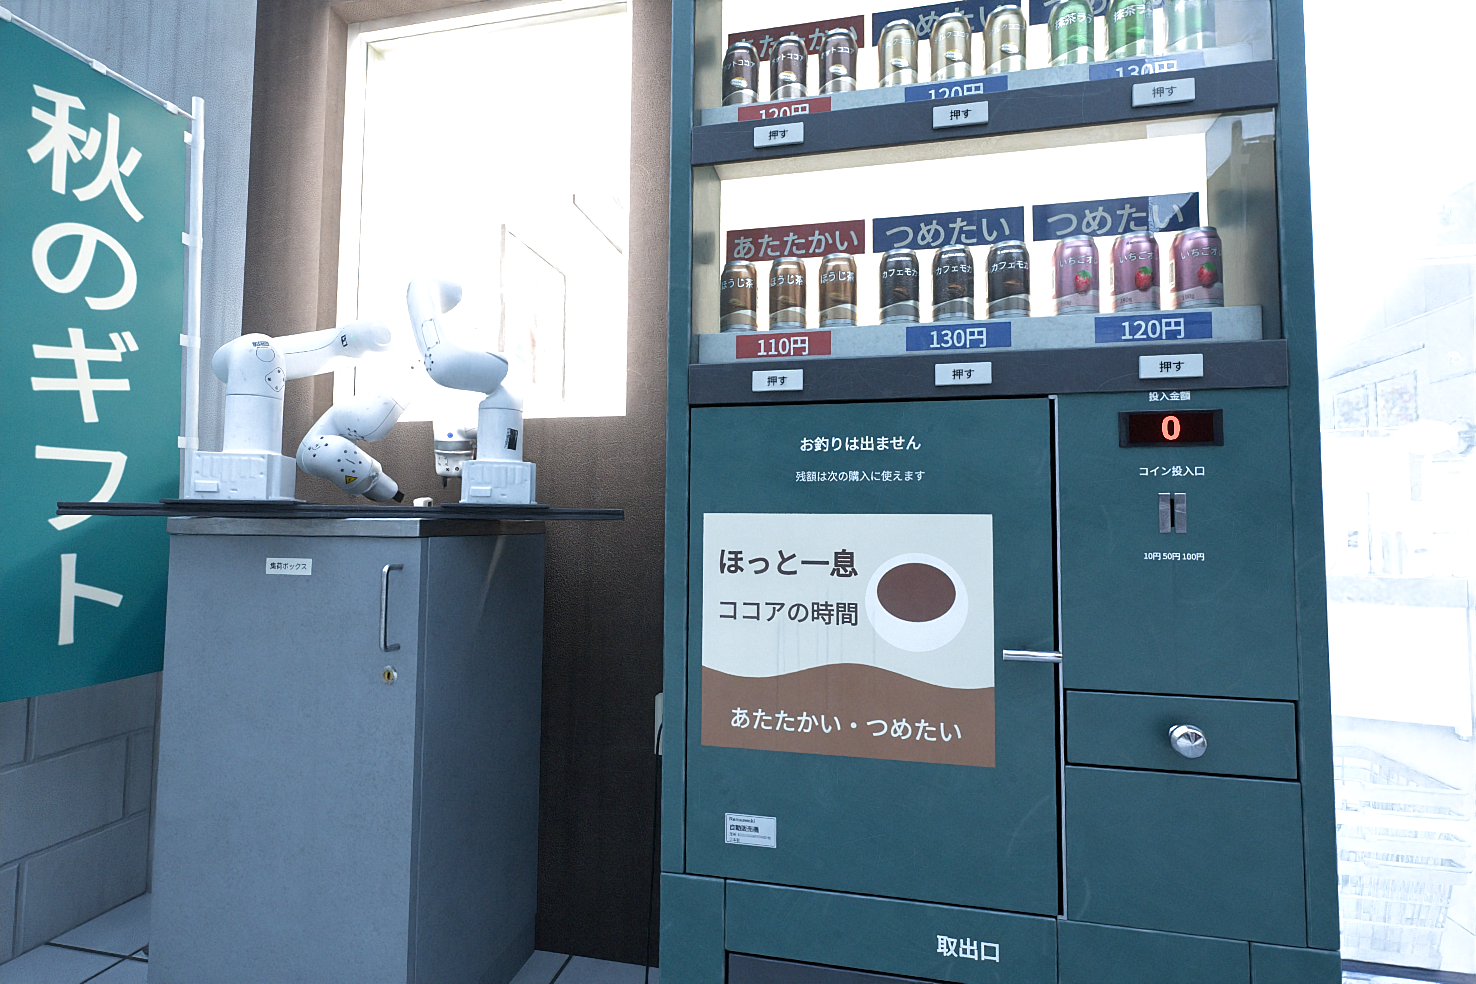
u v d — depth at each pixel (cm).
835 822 77.0
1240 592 70.0
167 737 116.9
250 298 169.8
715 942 79.0
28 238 121.7
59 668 126.1
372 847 107.7
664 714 81.7
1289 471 69.6
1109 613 72.4
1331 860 67.1
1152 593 71.6
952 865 74.2
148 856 167.0
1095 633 72.5
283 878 110.7
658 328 147.2
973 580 75.3
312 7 170.8
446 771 115.0
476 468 116.9
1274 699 72.5
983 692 74.4
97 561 131.9
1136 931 70.2
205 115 175.9
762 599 80.0
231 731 114.3
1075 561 73.3
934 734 75.2
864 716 76.9
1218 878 69.0
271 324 168.1
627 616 145.1
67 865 150.2
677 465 83.1
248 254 170.7
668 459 83.4
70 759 150.8
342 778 109.5
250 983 110.9
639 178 150.0
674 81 85.9
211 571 116.9
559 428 150.7
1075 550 73.4
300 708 111.8
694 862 80.0
